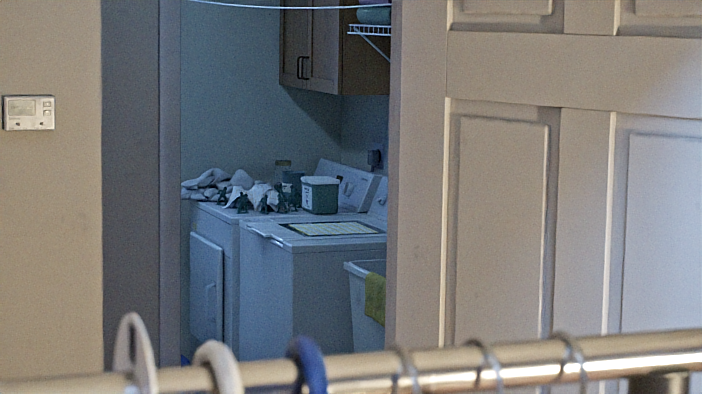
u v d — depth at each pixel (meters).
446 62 2.324
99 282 3.740
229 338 5.958
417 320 2.424
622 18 2.043
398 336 2.466
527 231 2.211
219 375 0.660
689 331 0.771
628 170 2.045
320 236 5.391
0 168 3.610
